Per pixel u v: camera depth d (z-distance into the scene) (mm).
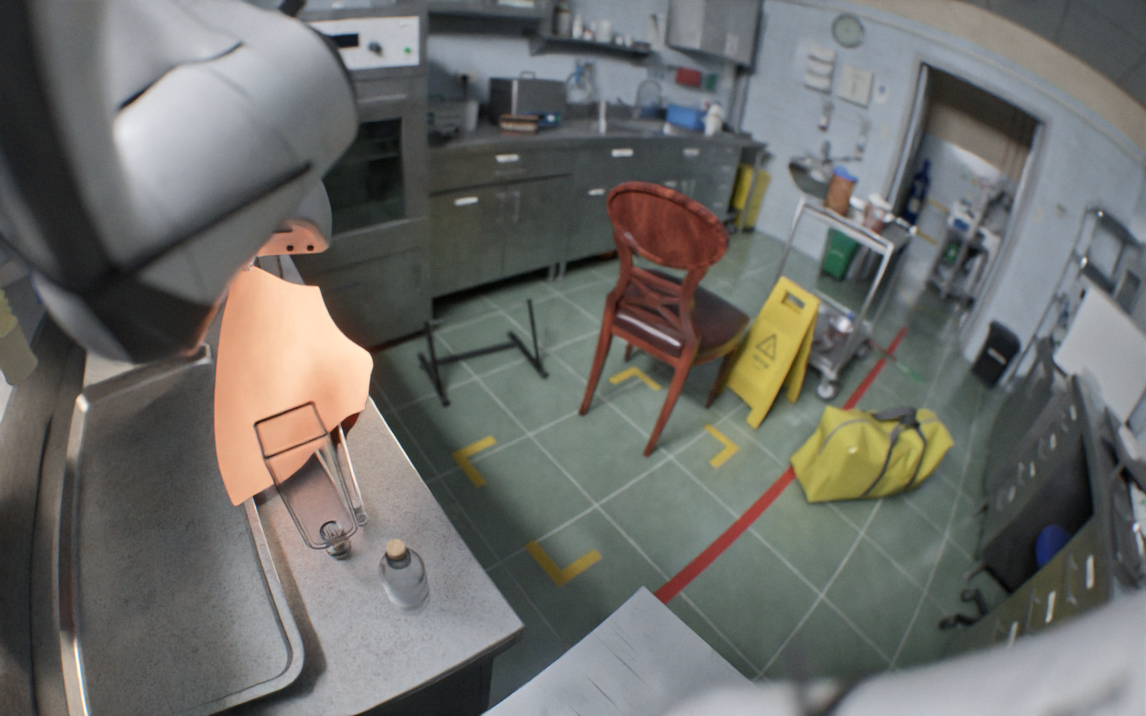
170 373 621
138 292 123
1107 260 1115
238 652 331
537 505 1547
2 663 200
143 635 319
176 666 305
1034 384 1238
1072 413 779
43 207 66
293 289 618
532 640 1176
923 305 3139
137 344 139
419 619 385
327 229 357
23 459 401
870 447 1383
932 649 974
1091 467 508
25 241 84
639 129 2605
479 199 2103
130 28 115
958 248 3475
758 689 83
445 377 2047
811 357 1987
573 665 393
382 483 505
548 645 1164
